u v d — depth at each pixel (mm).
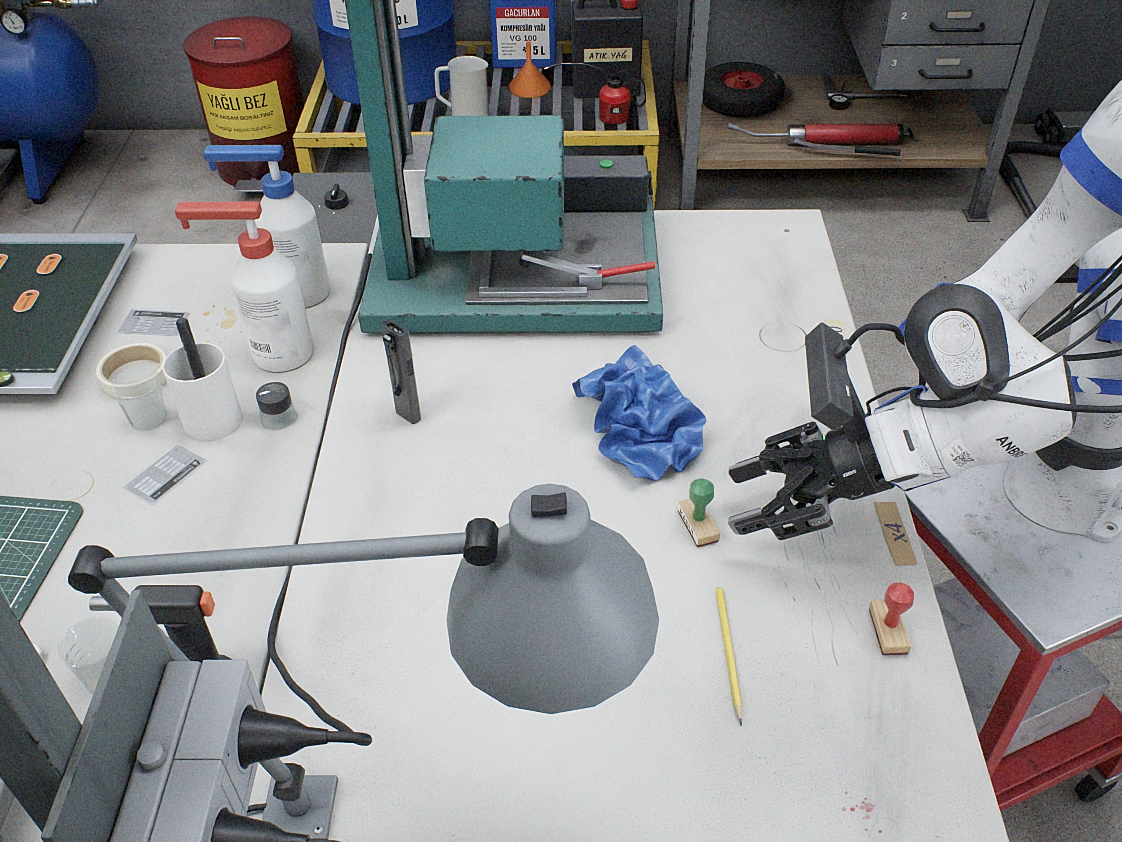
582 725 1012
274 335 1414
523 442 1286
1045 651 1282
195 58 3041
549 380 1366
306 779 967
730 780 970
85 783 593
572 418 1315
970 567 1369
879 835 931
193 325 1536
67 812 572
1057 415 982
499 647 690
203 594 1006
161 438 1370
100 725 612
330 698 1036
